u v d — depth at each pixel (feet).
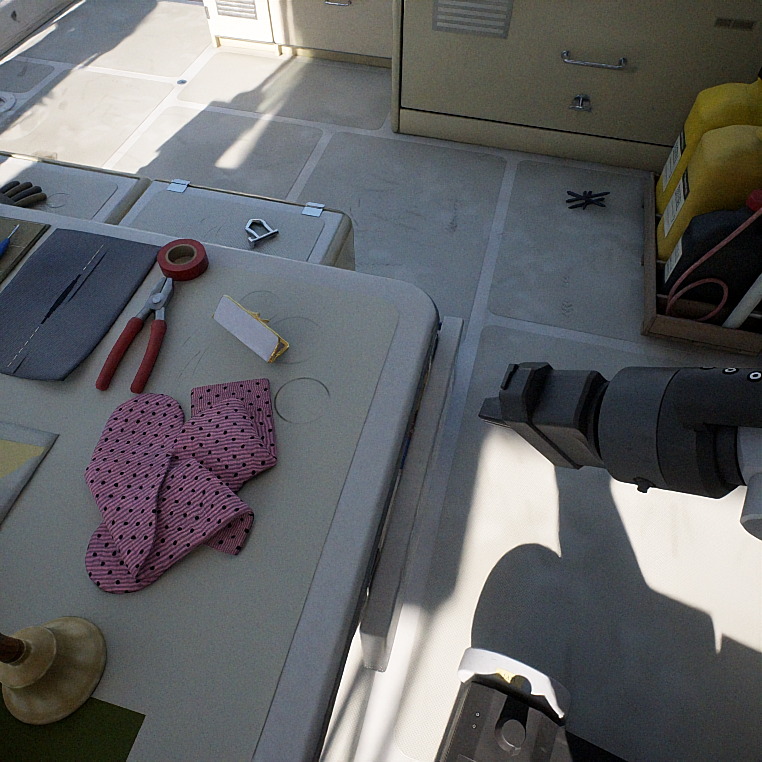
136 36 8.756
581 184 6.642
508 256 5.941
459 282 5.723
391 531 1.908
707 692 3.627
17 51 8.489
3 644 1.306
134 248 2.529
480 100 6.625
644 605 3.932
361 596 1.718
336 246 3.874
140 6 9.362
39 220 2.658
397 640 3.807
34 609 1.659
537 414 1.437
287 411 2.051
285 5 7.742
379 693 3.627
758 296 4.700
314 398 2.084
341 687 3.641
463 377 5.053
